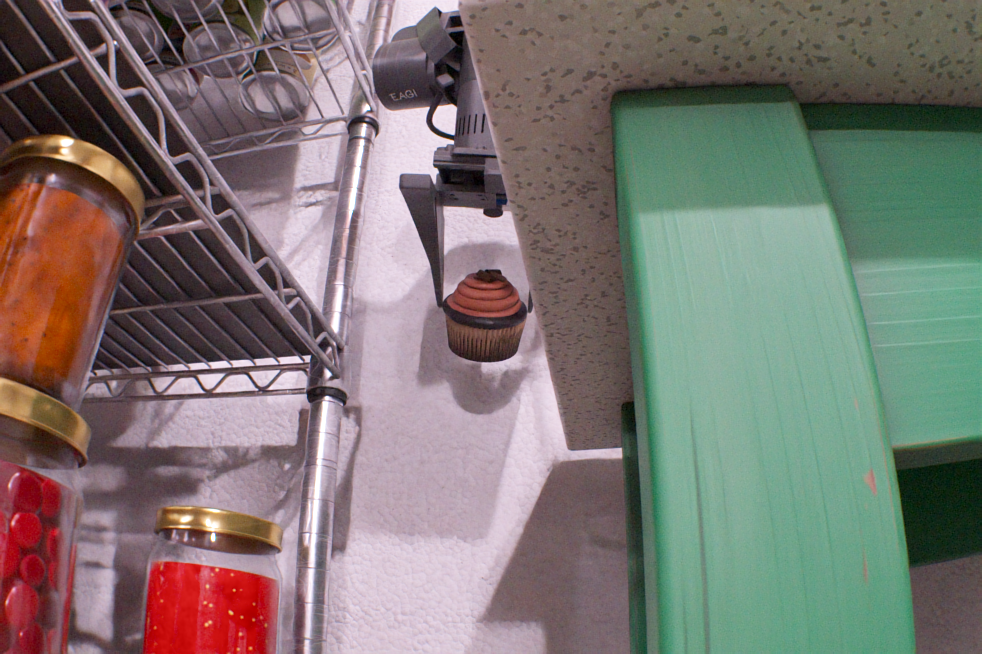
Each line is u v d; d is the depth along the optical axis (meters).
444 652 0.505
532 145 0.236
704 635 0.137
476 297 0.521
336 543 0.557
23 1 0.241
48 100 0.298
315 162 0.752
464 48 0.493
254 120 0.806
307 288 0.675
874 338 0.170
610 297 0.327
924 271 0.176
